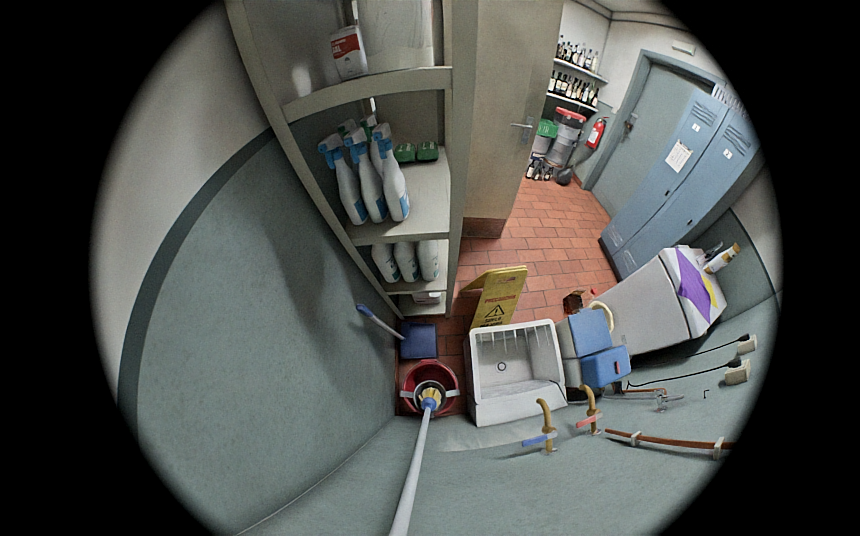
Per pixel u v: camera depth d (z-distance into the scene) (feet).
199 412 0.221
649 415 0.749
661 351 2.461
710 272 1.287
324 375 1.230
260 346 0.687
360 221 1.688
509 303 3.165
